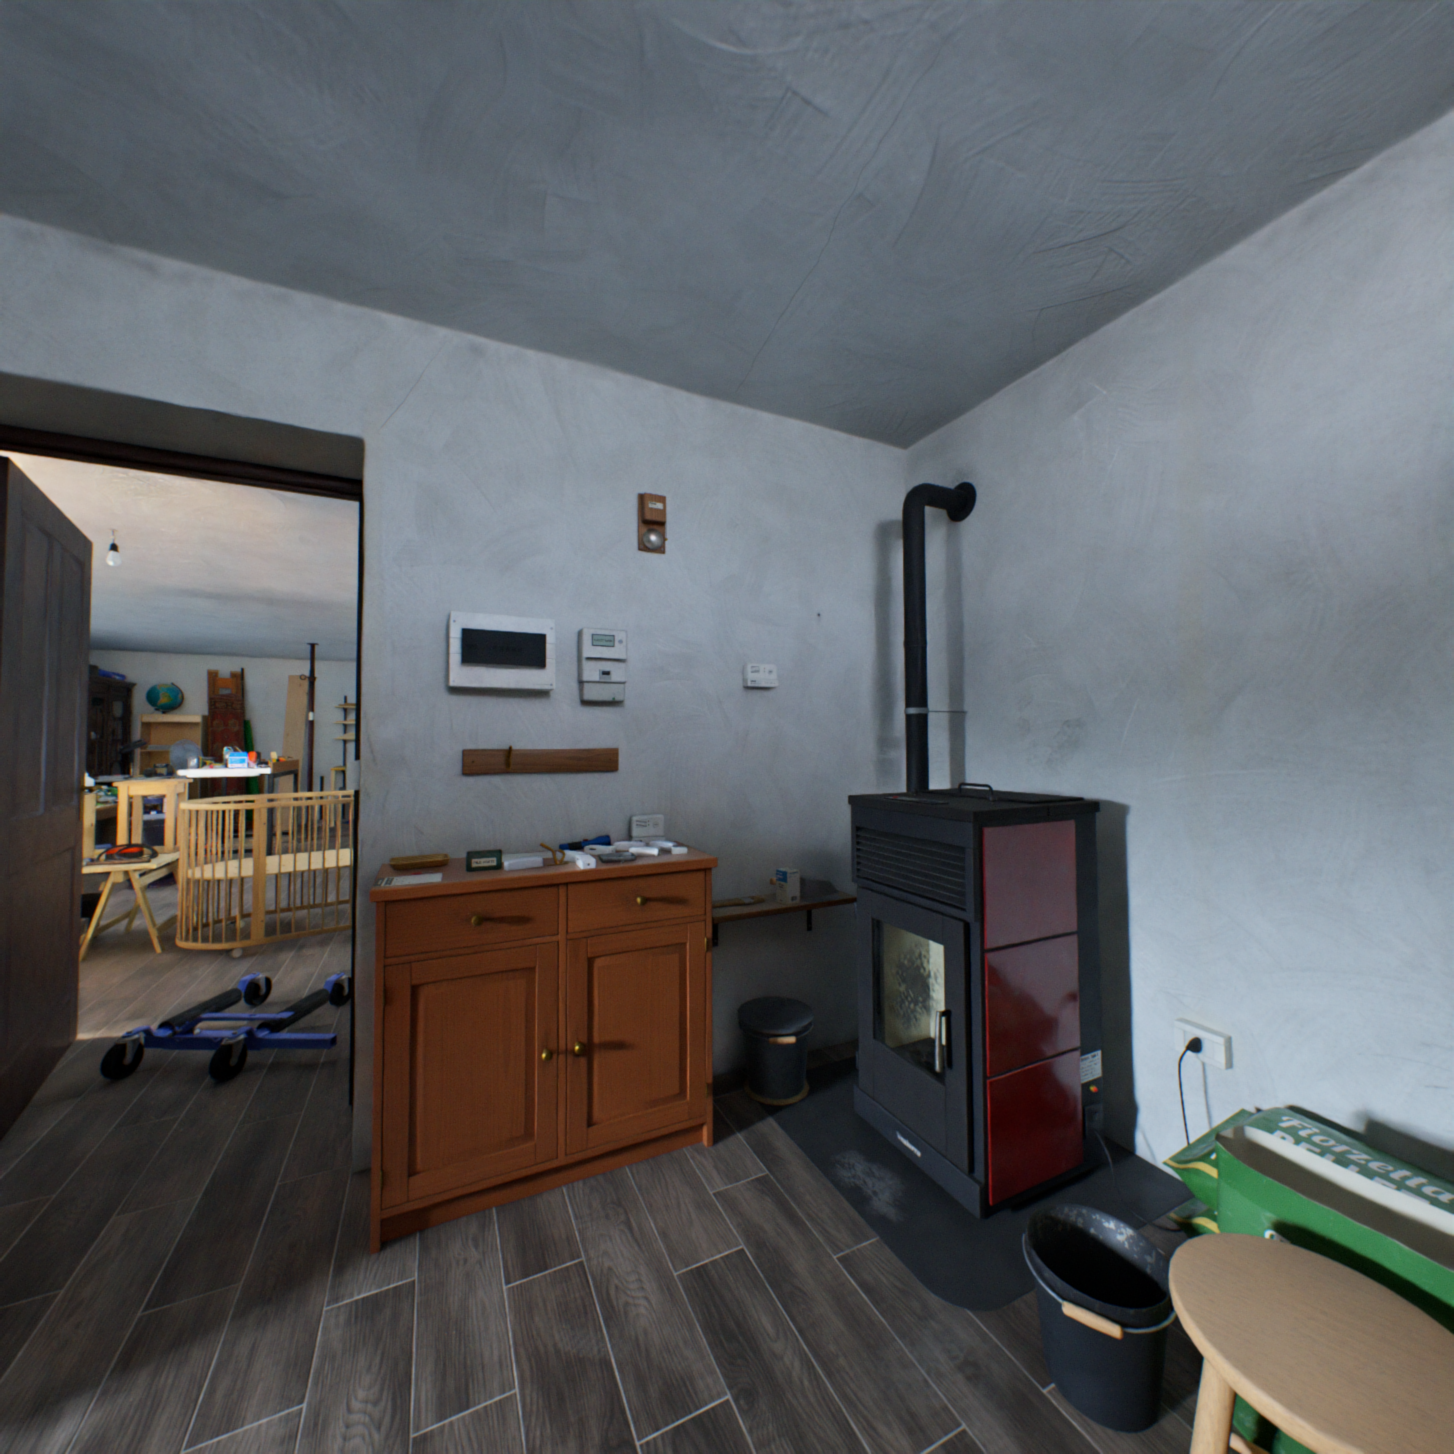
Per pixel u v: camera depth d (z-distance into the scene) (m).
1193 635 1.643
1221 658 1.584
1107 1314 1.049
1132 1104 1.779
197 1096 2.075
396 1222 1.477
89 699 7.183
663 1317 1.269
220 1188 1.644
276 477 1.953
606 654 1.987
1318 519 1.413
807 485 2.439
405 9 1.066
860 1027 1.885
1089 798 1.900
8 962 1.863
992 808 1.549
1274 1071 1.474
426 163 1.351
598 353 2.013
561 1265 1.397
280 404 1.691
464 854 1.853
